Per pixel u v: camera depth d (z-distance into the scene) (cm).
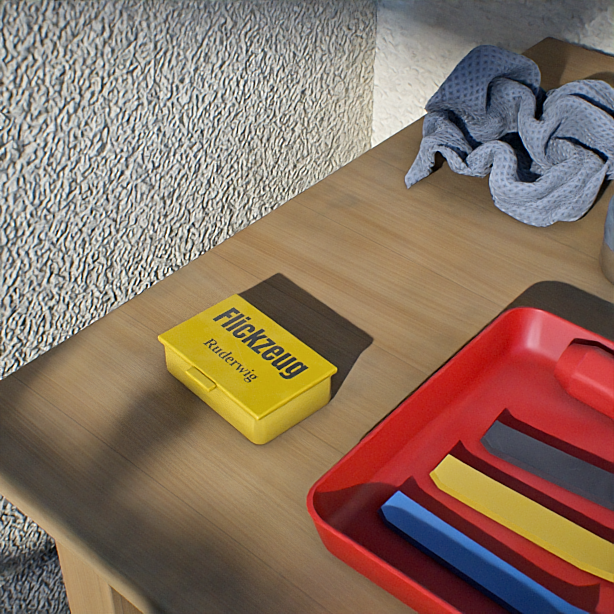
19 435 62.6
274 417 61.0
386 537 56.7
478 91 81.6
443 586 54.5
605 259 72.2
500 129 82.3
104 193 95.4
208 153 103.1
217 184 105.9
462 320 69.6
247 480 60.0
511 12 102.5
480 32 105.8
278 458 61.1
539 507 57.4
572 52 95.3
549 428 62.3
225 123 103.1
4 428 63.0
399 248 75.2
